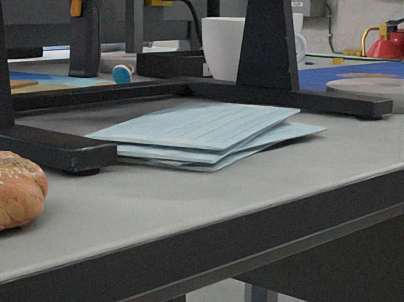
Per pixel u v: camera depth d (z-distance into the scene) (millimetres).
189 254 403
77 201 439
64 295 347
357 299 1027
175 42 3661
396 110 786
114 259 366
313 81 1048
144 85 836
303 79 1070
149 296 465
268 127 614
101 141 513
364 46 2857
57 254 350
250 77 830
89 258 356
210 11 1461
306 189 477
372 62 1397
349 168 534
